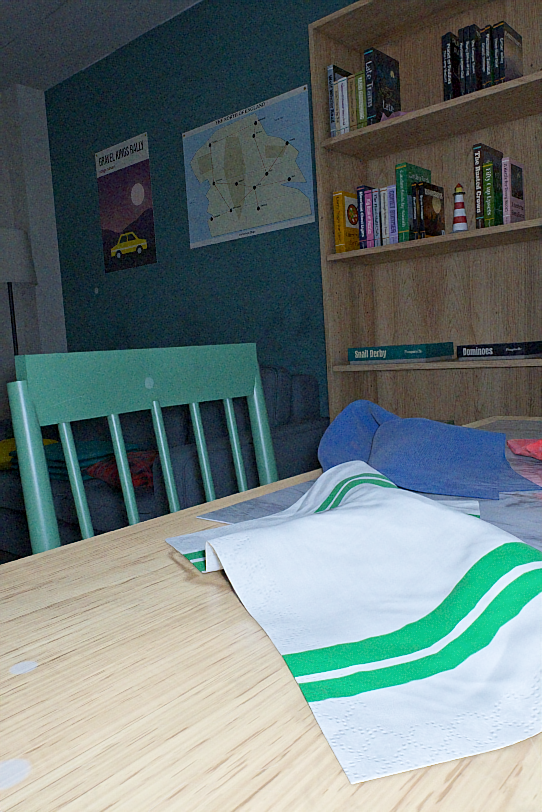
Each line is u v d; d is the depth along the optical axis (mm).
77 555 367
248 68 2583
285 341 2610
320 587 275
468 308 2064
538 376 1945
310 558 283
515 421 793
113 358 775
